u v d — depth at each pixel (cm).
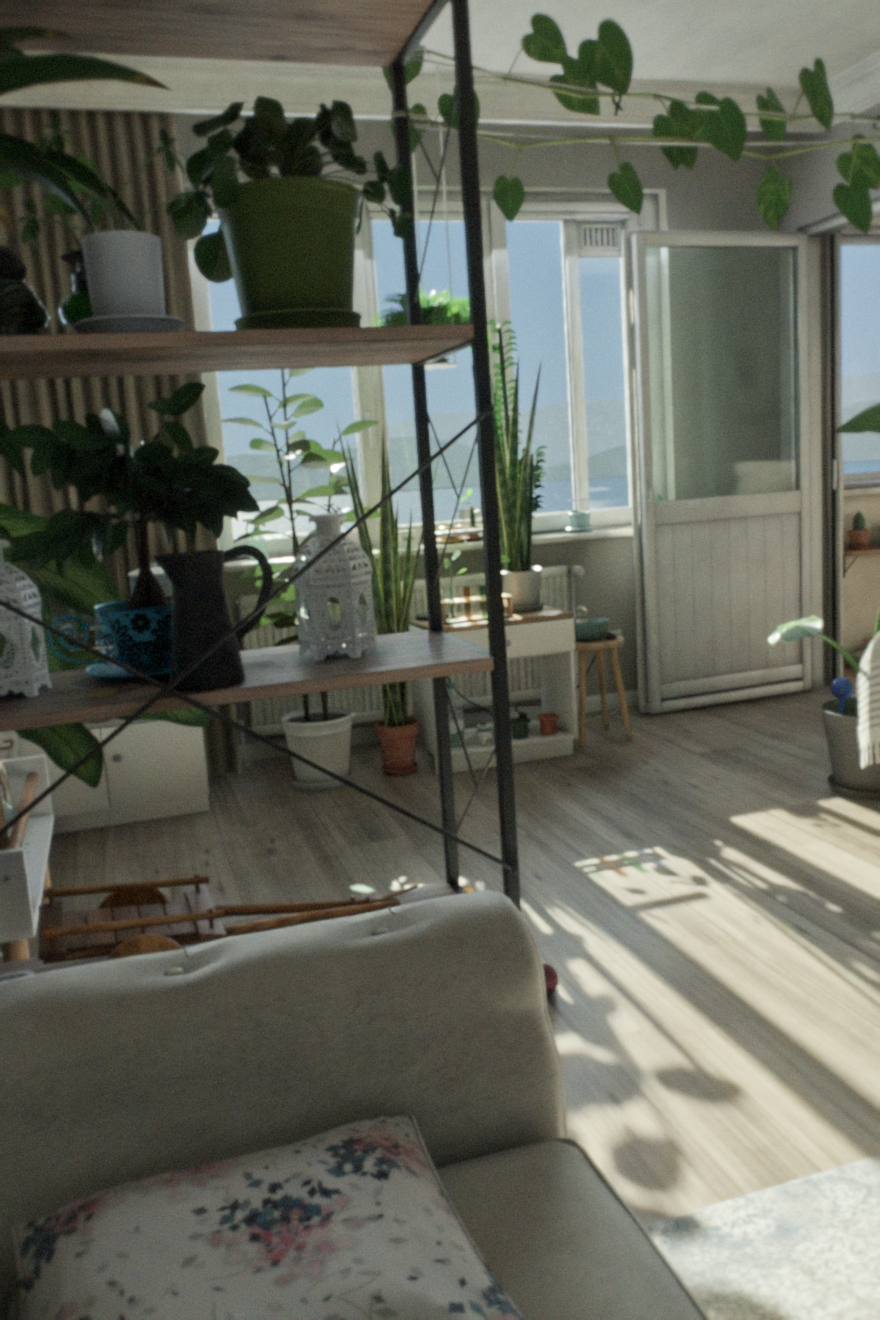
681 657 492.7
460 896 135.7
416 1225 92.5
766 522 498.3
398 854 336.7
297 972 121.2
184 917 143.8
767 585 503.2
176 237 400.5
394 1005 121.2
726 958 252.9
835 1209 166.1
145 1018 115.2
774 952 254.3
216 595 134.9
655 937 266.5
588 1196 111.0
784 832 333.1
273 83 392.1
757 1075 204.8
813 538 514.5
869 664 336.5
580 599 501.5
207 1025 115.8
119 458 142.1
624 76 163.3
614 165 476.5
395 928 131.0
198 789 386.2
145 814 388.6
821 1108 193.3
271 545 458.6
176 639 134.9
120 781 377.4
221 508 144.7
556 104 427.6
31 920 167.9
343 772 417.4
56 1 130.4
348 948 125.0
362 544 396.3
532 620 416.8
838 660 523.7
